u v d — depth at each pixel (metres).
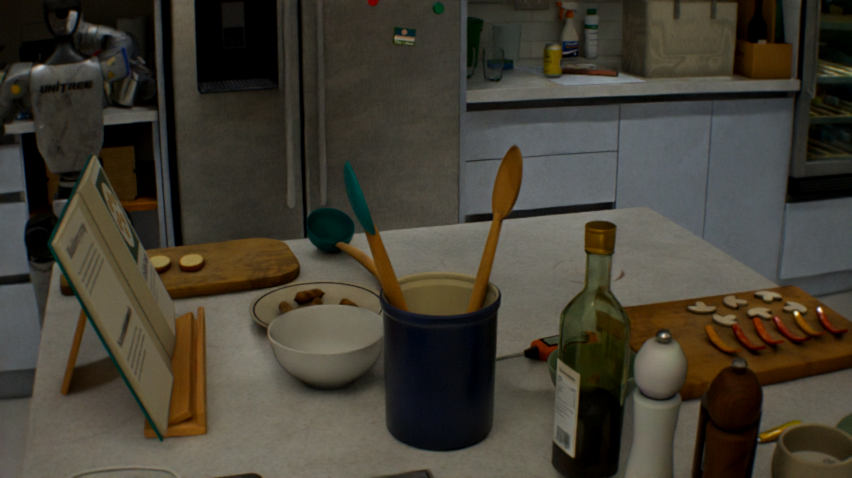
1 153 2.892
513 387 1.238
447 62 3.099
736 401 0.834
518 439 1.115
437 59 3.087
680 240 1.777
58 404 1.174
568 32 3.881
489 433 1.129
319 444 1.104
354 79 3.028
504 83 3.385
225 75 3.016
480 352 1.070
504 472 1.048
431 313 1.171
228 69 3.014
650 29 3.478
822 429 0.990
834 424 1.118
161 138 2.985
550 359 1.202
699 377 1.203
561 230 1.832
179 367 1.233
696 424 1.136
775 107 3.669
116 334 1.055
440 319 1.037
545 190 3.474
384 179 3.148
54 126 2.526
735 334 1.306
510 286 1.566
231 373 1.272
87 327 1.402
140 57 3.155
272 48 3.018
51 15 3.372
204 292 1.523
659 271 1.626
